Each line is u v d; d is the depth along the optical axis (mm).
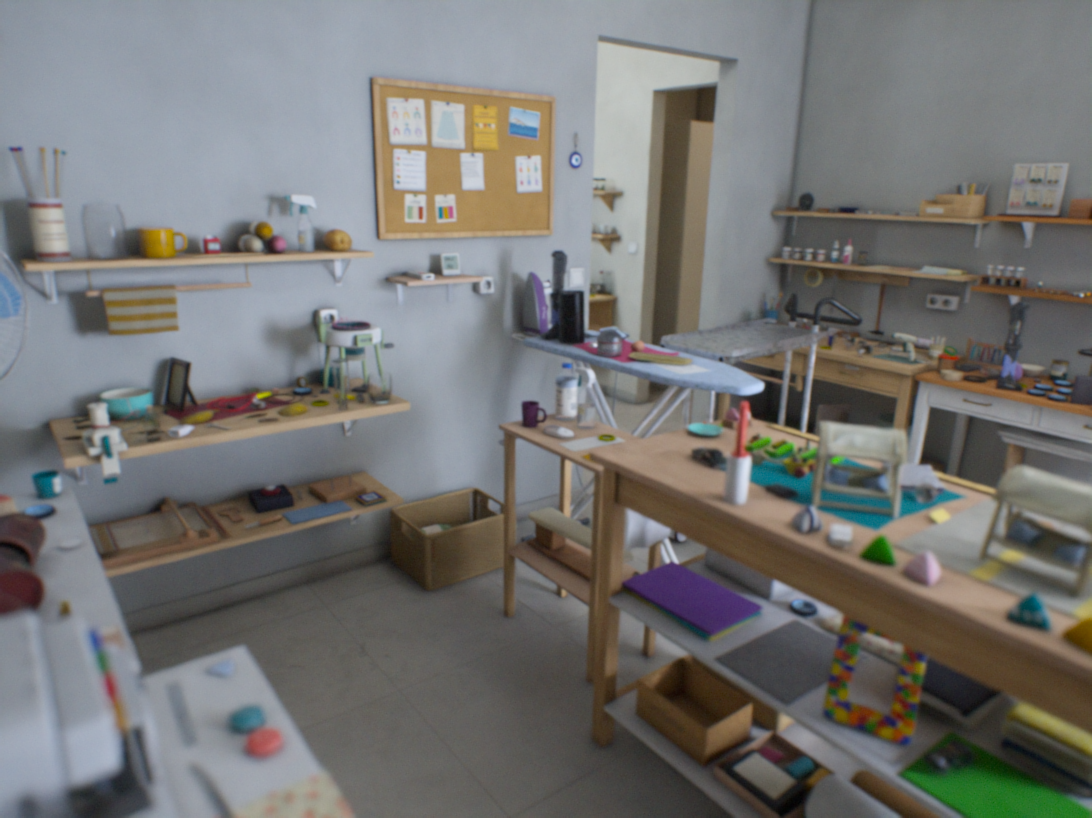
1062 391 2947
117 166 2234
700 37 3481
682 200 5381
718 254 3944
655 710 1935
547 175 3138
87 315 2278
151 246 2224
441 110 2788
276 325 2626
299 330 2679
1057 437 3093
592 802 1894
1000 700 1556
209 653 2466
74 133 2152
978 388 3035
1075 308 3152
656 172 5009
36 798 781
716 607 1863
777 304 4151
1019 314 2926
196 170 2362
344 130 2607
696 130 5260
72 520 1703
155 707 1102
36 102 2084
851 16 3719
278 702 1118
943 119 3452
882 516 1532
